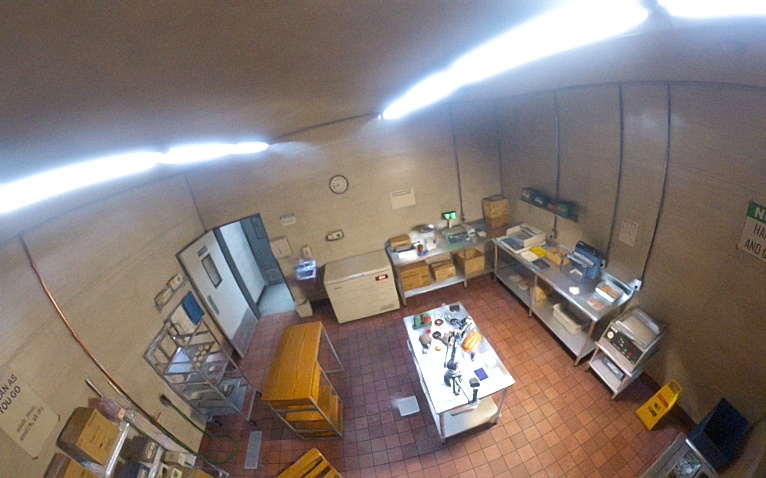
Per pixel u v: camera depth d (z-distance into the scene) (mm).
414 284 4213
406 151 3822
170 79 497
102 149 627
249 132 2127
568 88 2125
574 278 2525
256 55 619
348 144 3621
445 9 556
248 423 2395
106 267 1541
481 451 1848
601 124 1894
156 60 364
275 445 2183
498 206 4113
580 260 2576
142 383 1593
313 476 1770
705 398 859
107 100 369
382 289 3951
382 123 3578
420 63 1186
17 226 466
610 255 2235
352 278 3712
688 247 1210
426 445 2048
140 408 1401
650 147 1407
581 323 2628
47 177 319
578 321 2675
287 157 3519
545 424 1875
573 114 2228
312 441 2235
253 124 1806
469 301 3993
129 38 230
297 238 4072
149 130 800
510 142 3678
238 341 3602
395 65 1164
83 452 516
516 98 3124
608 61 931
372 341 3616
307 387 1927
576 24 418
